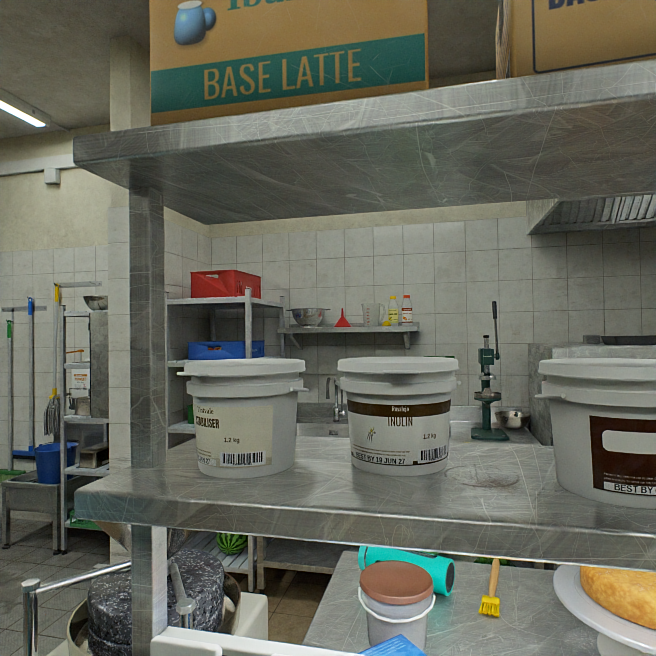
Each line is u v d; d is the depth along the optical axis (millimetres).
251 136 415
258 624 993
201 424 494
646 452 381
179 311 3005
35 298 3786
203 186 532
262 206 619
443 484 454
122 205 2582
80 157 457
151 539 524
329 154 443
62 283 3725
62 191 3753
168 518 430
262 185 532
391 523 382
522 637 877
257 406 481
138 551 527
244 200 590
